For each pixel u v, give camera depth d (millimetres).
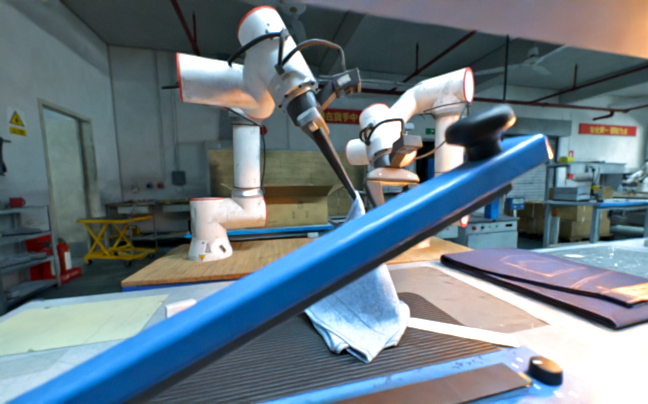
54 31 3109
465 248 954
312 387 301
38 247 2724
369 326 405
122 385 138
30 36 2768
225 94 461
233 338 152
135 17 3574
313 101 401
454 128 193
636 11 120
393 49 4548
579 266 630
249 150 865
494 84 4990
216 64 446
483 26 129
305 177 2913
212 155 2650
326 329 401
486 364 264
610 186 7150
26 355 373
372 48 4502
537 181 6742
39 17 2897
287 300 157
